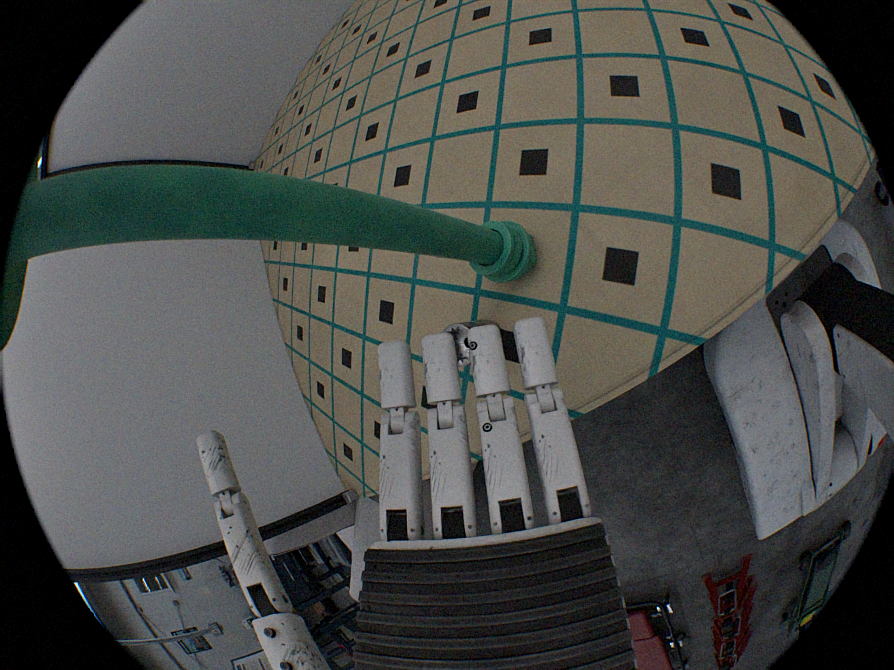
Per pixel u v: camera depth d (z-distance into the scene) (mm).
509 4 181
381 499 99
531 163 209
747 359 345
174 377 327
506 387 118
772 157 93
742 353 351
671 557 695
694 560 633
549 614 51
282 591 69
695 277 151
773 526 263
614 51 144
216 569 2499
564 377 215
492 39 204
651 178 158
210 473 89
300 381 486
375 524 648
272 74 435
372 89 314
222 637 1677
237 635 1898
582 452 918
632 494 810
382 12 296
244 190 67
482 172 236
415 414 122
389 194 306
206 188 57
